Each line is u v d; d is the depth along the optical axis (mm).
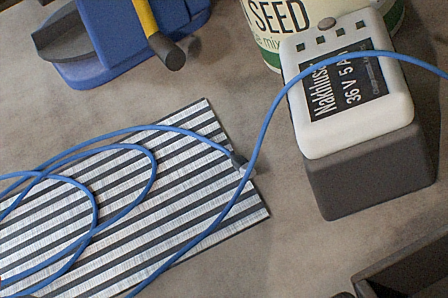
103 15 1016
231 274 791
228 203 830
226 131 924
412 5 968
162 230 852
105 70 1043
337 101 771
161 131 954
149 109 990
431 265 663
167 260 823
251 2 925
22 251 894
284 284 764
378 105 757
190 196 872
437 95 861
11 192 967
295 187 838
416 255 657
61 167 969
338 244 775
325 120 762
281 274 773
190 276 804
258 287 771
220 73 993
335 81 790
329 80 794
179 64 991
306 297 748
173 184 891
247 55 1000
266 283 771
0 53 1173
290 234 801
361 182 778
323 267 763
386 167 774
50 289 846
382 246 759
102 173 937
